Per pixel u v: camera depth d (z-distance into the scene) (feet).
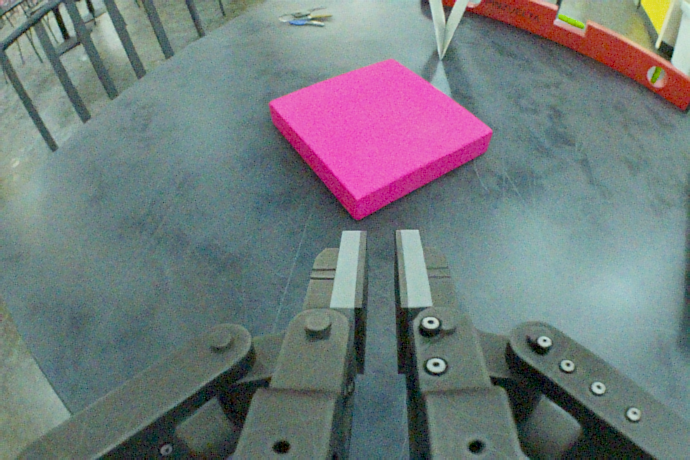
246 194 0.872
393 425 0.582
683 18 5.563
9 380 2.721
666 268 0.714
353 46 1.261
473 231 0.797
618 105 1.103
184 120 1.053
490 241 0.781
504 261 0.752
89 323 0.687
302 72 1.164
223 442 0.221
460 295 0.715
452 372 0.193
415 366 0.211
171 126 1.042
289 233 0.807
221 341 0.218
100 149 1.014
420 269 0.291
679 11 5.768
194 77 1.199
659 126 1.052
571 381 0.172
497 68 1.184
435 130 0.865
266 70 1.185
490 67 1.186
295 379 0.197
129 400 0.177
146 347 0.663
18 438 2.354
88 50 1.813
